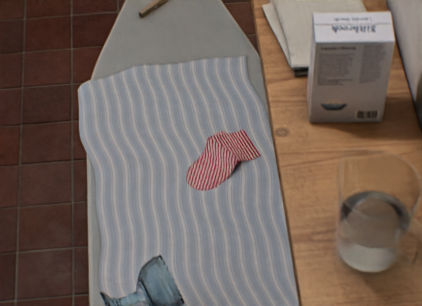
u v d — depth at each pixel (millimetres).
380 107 1353
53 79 3370
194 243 1906
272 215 1940
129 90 2141
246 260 1881
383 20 1281
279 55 1456
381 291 1219
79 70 3392
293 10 1493
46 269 2925
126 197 1974
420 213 1285
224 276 1862
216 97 2124
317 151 1349
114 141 2059
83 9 3567
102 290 1849
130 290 1848
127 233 1923
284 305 1822
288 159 1342
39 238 2990
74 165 3151
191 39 2228
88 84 2151
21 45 3468
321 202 1299
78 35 3490
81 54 3436
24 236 2996
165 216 1944
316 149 1351
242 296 1835
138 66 2180
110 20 3531
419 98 1373
